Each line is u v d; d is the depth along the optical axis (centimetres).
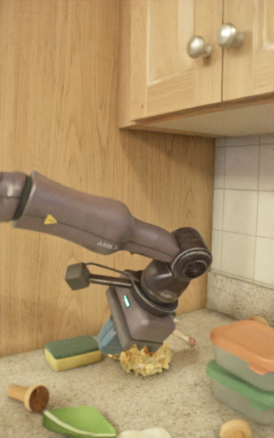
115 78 79.2
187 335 82.9
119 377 64.4
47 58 70.3
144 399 57.7
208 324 89.4
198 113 61.1
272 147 83.4
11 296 70.8
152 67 67.5
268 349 51.7
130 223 38.1
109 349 50.8
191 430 50.1
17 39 66.7
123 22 77.1
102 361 70.2
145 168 85.9
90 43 75.1
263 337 55.8
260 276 87.8
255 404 49.1
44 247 73.8
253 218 88.8
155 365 65.0
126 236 38.4
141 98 69.6
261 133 84.7
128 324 45.5
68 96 73.6
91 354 68.7
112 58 78.3
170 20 61.8
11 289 70.6
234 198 93.4
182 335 81.5
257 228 88.0
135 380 63.5
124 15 76.7
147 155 85.9
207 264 43.1
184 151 92.1
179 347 76.8
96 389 60.4
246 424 46.0
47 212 34.3
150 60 67.4
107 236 37.4
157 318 44.9
